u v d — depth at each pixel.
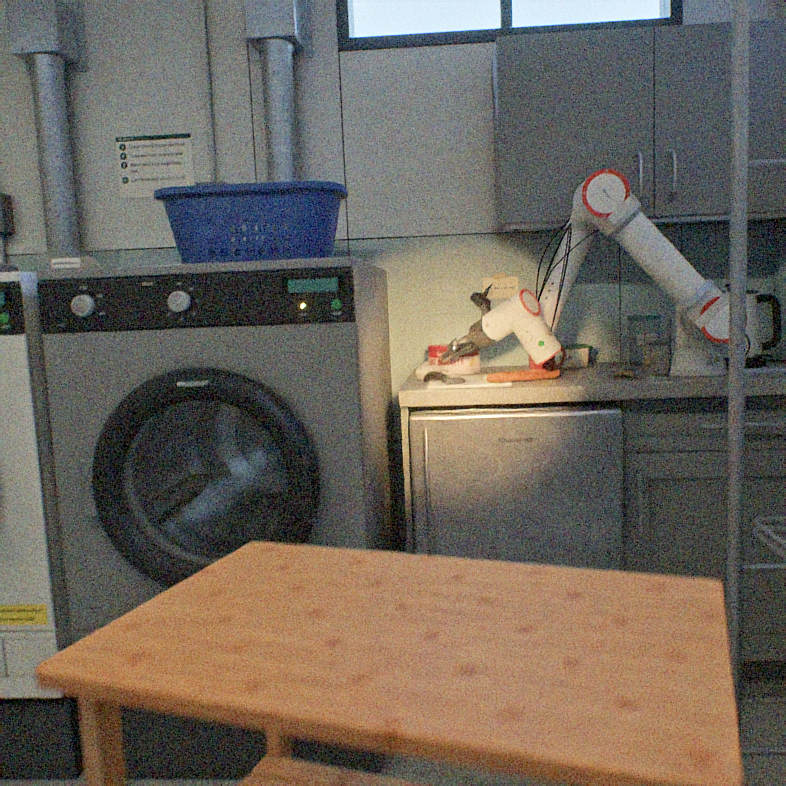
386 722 0.581
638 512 1.939
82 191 2.548
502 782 1.789
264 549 1.005
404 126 2.461
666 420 1.956
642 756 0.526
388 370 2.334
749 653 2.011
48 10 2.350
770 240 2.438
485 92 2.433
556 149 2.152
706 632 0.711
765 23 2.079
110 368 1.700
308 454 1.621
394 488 2.402
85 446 1.726
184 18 2.460
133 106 2.503
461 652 0.691
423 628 0.744
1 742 1.862
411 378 2.248
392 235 2.506
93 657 0.711
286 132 2.377
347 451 1.691
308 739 1.814
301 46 2.414
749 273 2.454
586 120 2.137
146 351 1.690
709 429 1.953
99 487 1.688
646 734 0.552
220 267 1.656
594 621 0.745
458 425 1.941
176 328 1.683
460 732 0.564
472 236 2.491
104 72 2.496
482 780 1.799
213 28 2.458
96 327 1.686
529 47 2.122
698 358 2.003
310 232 2.017
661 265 1.862
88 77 2.501
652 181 2.147
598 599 0.798
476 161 2.461
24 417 1.726
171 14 2.461
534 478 1.946
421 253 2.507
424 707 0.600
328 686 0.639
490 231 2.486
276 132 2.372
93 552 1.756
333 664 0.678
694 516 1.982
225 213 1.998
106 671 0.682
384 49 2.435
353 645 0.714
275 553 0.987
